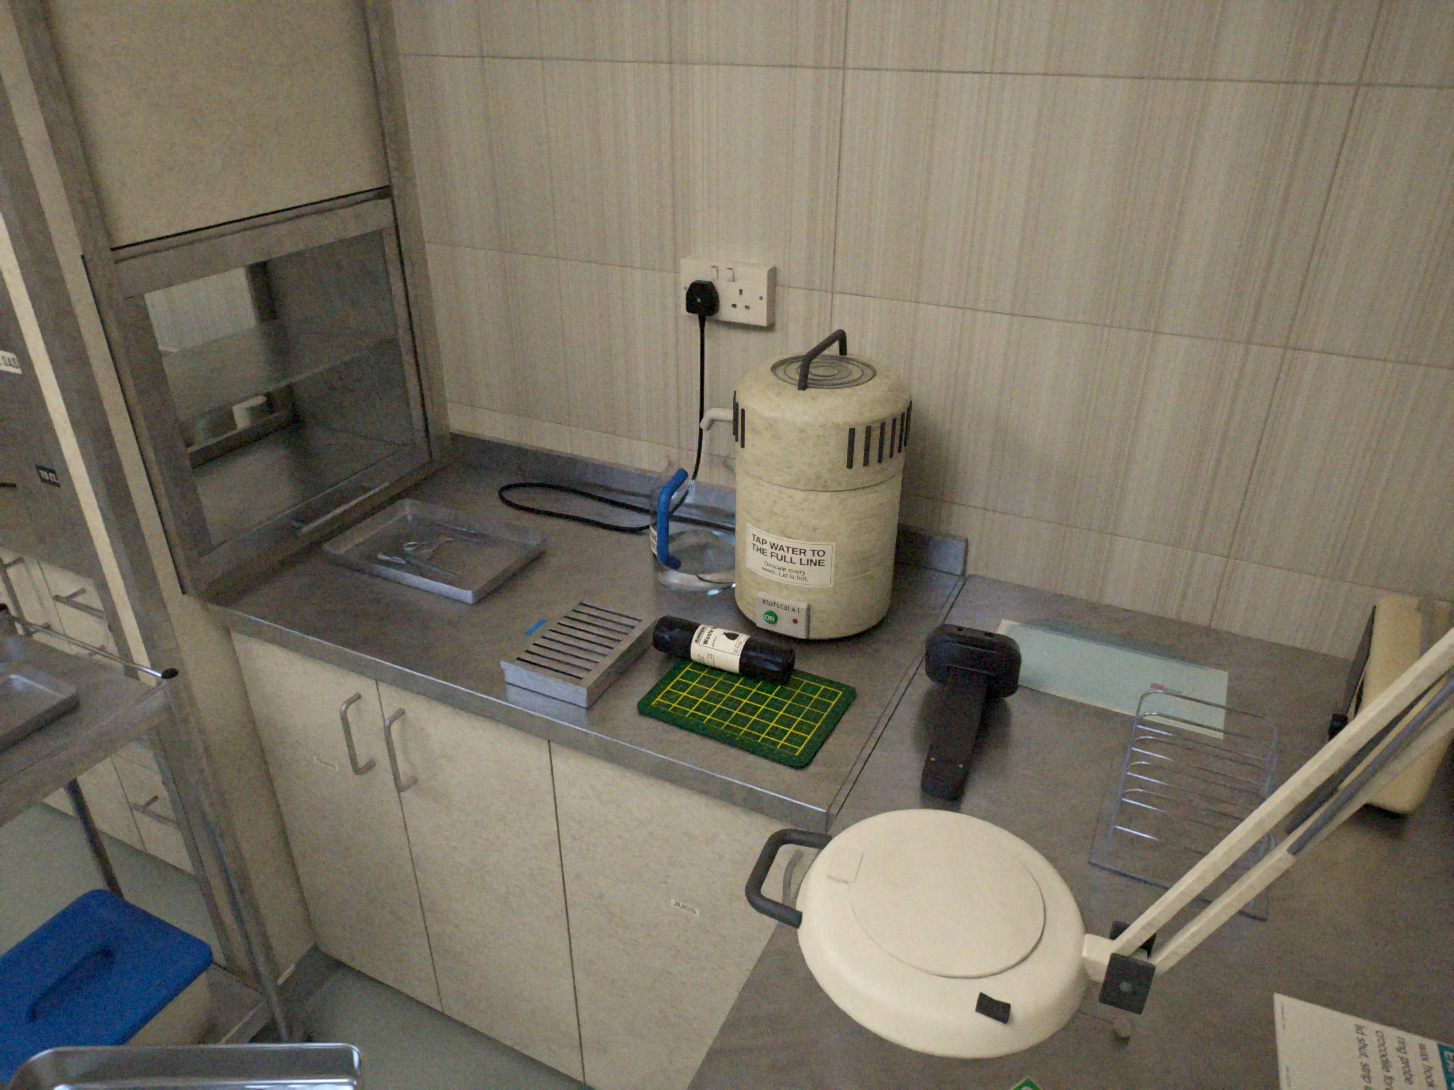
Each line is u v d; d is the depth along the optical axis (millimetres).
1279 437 1316
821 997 935
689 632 1364
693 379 1680
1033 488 1496
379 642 1440
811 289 1519
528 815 1444
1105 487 1447
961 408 1493
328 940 1903
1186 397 1346
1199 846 1088
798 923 726
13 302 1278
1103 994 687
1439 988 940
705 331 1630
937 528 1596
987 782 1184
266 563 1643
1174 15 1171
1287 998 930
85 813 1724
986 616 1492
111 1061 959
